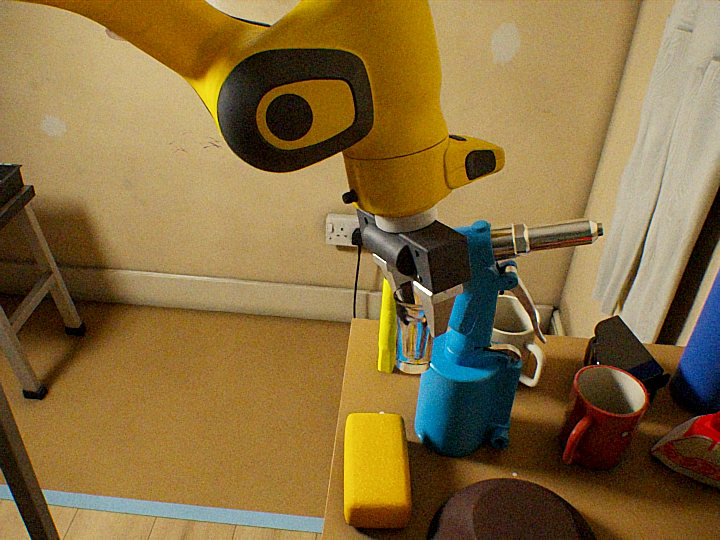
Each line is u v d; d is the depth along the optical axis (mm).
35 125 1860
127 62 1732
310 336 2086
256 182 1902
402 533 683
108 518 1541
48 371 1920
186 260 2084
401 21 467
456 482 737
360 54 470
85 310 2150
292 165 486
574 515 652
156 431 1755
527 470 754
